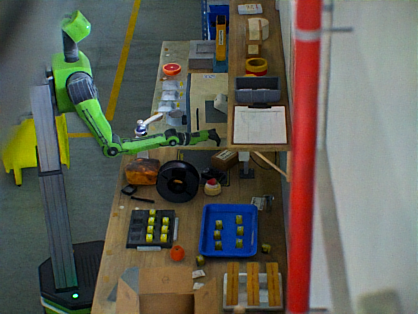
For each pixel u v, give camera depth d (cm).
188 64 545.6
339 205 192.1
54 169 409.8
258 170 435.8
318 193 203.0
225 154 438.2
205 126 467.5
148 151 453.2
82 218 540.7
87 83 382.1
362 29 153.3
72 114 651.1
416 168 107.1
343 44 181.9
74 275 442.3
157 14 805.1
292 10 293.5
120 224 400.6
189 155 448.6
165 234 387.5
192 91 460.7
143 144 409.4
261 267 372.5
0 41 64.8
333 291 174.2
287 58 398.5
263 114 370.9
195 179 405.9
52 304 447.7
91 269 459.6
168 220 398.6
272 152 449.6
